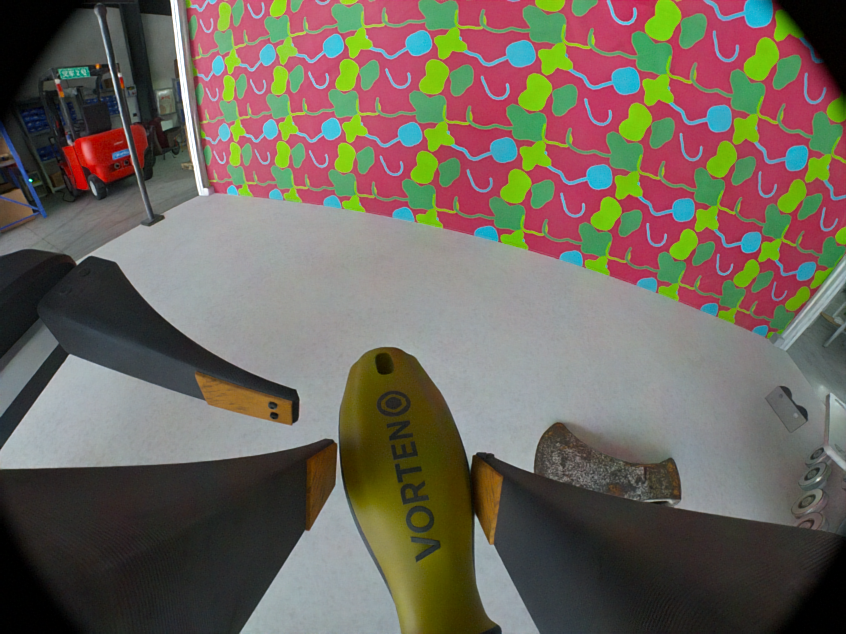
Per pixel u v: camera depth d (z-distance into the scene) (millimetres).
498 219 664
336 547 219
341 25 472
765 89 294
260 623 156
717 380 416
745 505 241
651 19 313
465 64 477
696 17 280
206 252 560
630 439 326
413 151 625
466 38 443
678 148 431
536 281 582
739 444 312
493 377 390
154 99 5299
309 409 326
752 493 251
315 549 214
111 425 249
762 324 540
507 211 646
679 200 488
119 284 69
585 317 511
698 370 432
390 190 699
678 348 474
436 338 435
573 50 399
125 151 3220
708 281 553
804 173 332
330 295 484
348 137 642
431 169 640
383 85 545
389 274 545
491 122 538
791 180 352
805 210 365
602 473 272
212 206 767
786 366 468
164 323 71
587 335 474
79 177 3071
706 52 307
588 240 619
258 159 741
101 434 237
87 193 3662
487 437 323
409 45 477
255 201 796
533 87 469
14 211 2441
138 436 251
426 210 705
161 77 5370
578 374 406
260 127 676
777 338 518
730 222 460
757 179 387
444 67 491
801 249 407
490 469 72
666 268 582
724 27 269
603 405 366
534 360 420
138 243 582
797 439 312
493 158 584
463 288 535
